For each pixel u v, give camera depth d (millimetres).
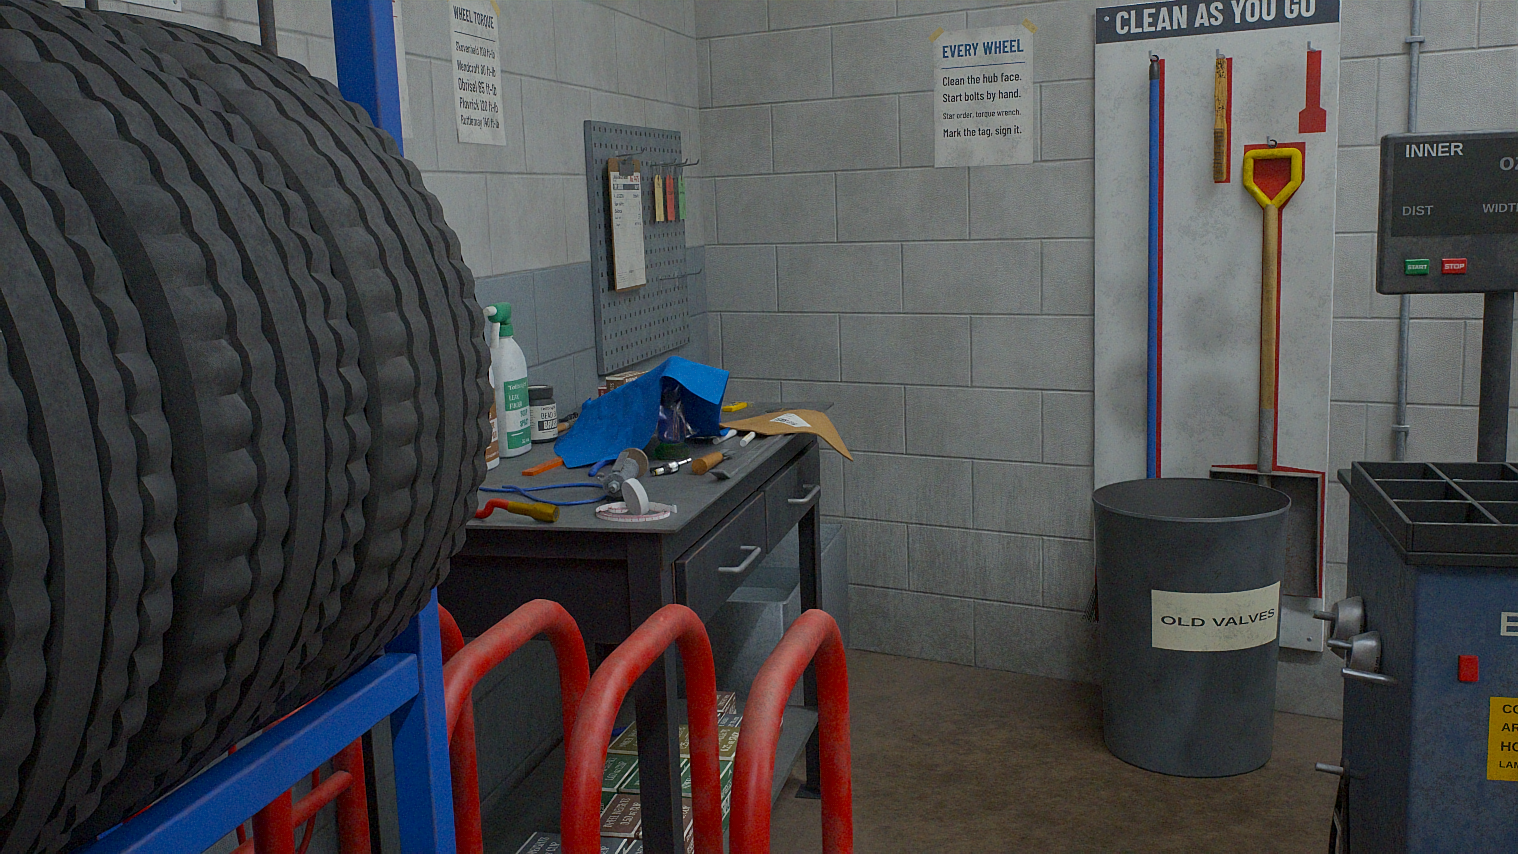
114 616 752
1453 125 3174
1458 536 1864
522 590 2129
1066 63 3597
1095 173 3585
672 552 2039
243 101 1028
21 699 691
